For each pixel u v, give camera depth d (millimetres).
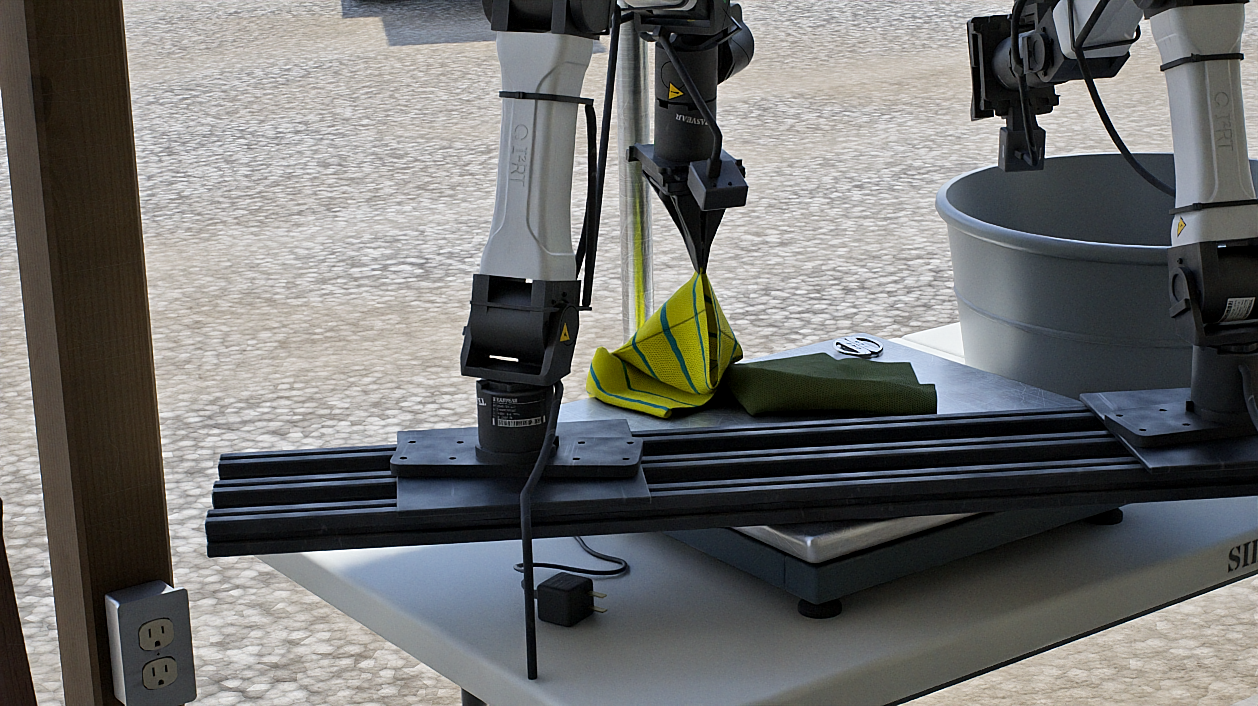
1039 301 2247
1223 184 1866
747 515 1799
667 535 2026
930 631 1809
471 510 1759
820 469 1867
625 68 2200
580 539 2011
